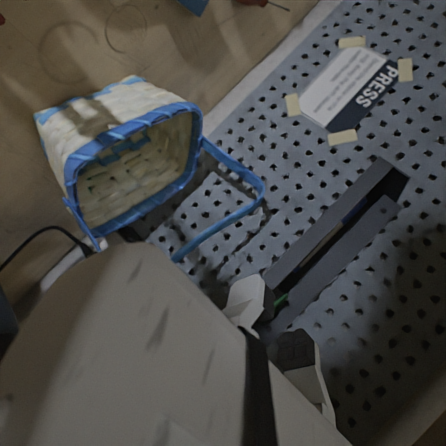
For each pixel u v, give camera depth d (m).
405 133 0.487
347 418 0.406
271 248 0.490
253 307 0.148
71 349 0.070
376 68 0.528
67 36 0.372
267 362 0.121
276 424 0.113
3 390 0.074
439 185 0.455
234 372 0.106
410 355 0.431
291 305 0.458
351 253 0.457
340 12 0.576
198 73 0.537
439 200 0.450
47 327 0.081
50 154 0.390
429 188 0.457
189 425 0.084
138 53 0.443
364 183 0.394
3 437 0.063
